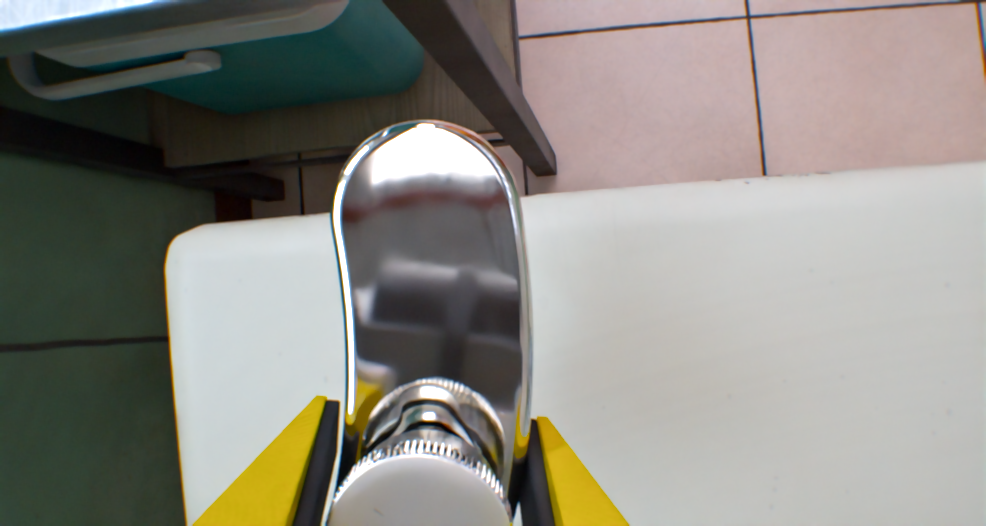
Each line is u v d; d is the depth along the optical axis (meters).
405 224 0.104
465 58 0.502
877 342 0.270
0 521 0.640
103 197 0.833
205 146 0.856
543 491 0.102
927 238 0.268
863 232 0.271
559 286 0.285
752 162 1.113
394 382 0.106
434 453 0.090
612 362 0.282
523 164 1.154
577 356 0.283
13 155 0.696
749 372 0.276
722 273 0.277
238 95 0.762
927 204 0.269
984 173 0.269
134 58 0.595
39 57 0.738
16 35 0.320
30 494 0.681
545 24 1.153
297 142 0.842
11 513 0.654
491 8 0.818
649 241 0.281
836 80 1.099
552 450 0.109
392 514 0.090
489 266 0.105
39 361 0.712
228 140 0.853
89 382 0.783
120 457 0.822
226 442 0.300
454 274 0.105
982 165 0.273
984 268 0.266
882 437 0.269
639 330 0.281
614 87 1.139
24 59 0.646
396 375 0.106
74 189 0.784
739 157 1.115
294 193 1.197
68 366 0.753
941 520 0.266
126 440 0.837
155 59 0.608
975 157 1.072
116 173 0.859
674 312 0.279
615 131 1.138
